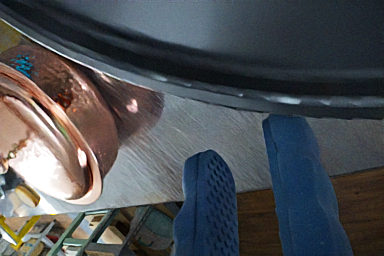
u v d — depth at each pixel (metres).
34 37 0.111
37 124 0.361
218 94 0.093
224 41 0.094
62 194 0.455
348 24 0.075
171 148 0.444
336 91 0.080
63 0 0.109
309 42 0.083
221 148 0.403
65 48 0.108
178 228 0.113
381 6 0.068
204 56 0.100
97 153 0.404
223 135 0.388
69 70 0.388
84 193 0.435
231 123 0.371
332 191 0.098
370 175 1.465
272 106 0.087
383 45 0.074
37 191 0.793
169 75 0.098
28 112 0.356
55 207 0.804
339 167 0.341
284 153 0.106
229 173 0.144
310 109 0.082
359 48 0.077
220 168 0.137
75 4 0.108
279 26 0.084
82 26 0.113
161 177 0.498
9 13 0.110
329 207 0.089
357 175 1.501
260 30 0.087
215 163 0.136
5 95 0.357
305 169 0.095
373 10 0.070
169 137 0.432
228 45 0.094
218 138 0.394
